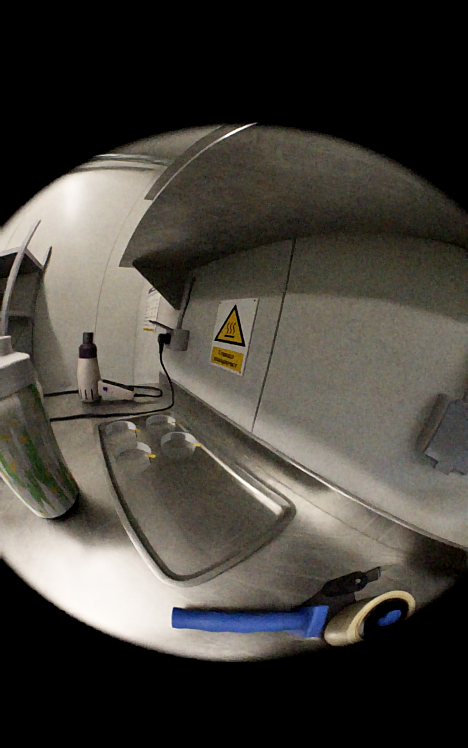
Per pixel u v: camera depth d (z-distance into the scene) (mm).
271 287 291
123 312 1050
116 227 638
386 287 157
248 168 61
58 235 368
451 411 93
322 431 259
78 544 94
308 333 257
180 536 165
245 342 352
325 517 223
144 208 645
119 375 1225
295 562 143
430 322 127
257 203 139
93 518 145
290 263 255
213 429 445
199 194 118
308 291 242
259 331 327
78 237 500
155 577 97
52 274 541
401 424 172
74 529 112
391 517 154
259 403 355
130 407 478
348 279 192
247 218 185
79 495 169
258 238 253
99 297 882
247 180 86
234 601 83
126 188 394
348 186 58
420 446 126
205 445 369
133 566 102
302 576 119
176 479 266
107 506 175
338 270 198
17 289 377
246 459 359
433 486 127
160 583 90
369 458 204
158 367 778
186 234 247
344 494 213
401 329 158
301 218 160
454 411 90
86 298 818
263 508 236
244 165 56
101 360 1085
